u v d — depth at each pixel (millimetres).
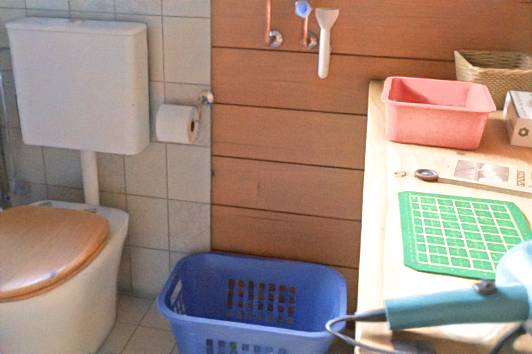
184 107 1701
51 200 2031
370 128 1214
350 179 1767
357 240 1836
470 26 1535
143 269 2051
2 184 2053
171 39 1720
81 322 1620
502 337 574
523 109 1162
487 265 703
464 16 1530
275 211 1866
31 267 1404
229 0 1652
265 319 1898
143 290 2085
